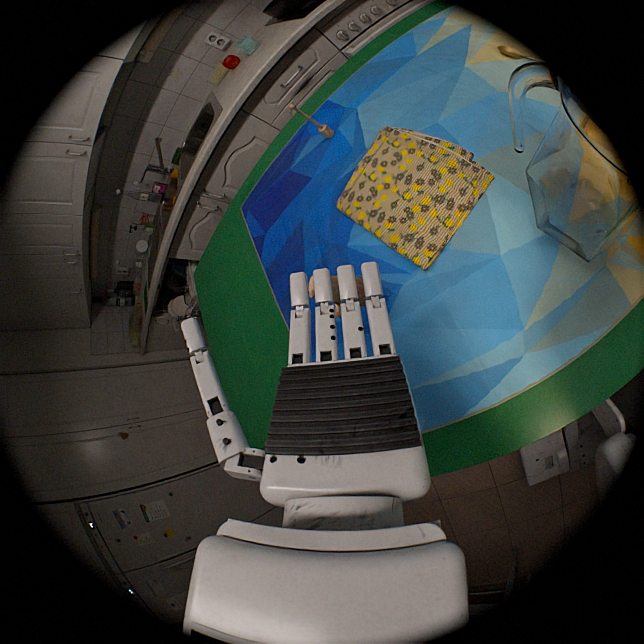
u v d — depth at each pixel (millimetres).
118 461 1090
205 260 726
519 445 186
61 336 1128
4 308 580
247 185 555
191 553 958
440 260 261
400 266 298
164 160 979
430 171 244
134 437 1292
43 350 951
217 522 1269
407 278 293
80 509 670
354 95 320
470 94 187
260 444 537
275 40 387
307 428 101
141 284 1491
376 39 259
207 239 1047
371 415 101
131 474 1106
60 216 601
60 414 907
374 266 176
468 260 238
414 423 92
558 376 162
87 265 1098
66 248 757
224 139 638
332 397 115
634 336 84
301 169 418
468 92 188
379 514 60
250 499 1574
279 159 465
